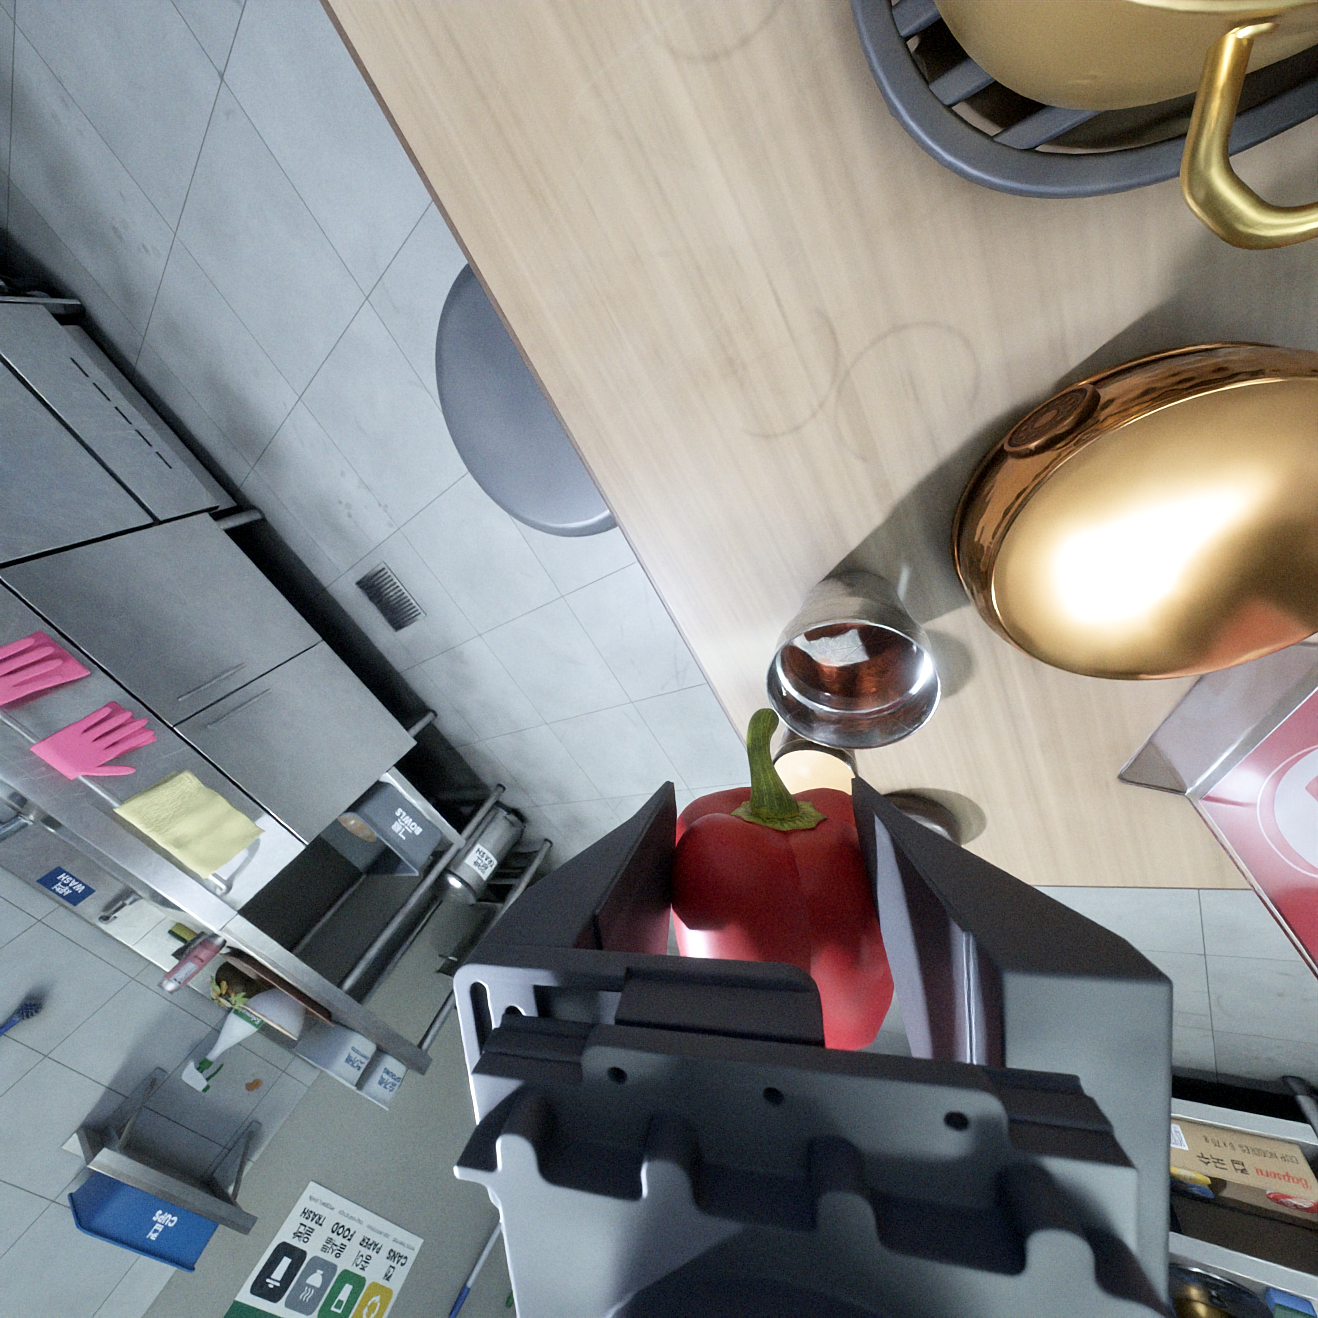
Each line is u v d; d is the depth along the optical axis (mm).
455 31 192
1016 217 167
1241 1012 1296
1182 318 166
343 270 1023
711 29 168
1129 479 159
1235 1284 1191
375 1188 1850
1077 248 166
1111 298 170
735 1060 57
